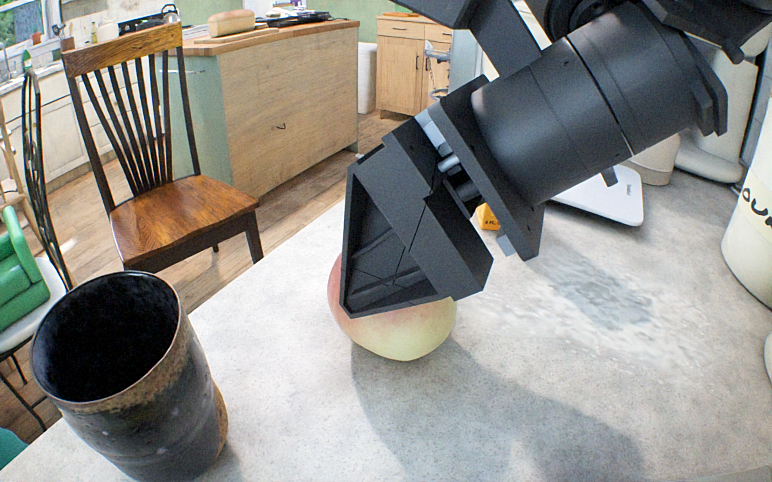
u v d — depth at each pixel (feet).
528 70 0.512
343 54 7.671
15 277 2.542
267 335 0.910
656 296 1.010
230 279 5.618
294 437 0.696
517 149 0.523
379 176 0.503
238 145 6.171
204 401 0.533
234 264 5.902
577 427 0.695
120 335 0.619
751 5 0.285
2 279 2.443
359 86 11.315
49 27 7.598
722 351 0.803
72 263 5.719
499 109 0.530
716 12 0.370
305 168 7.869
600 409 0.724
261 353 0.865
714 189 1.672
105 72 8.071
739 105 1.573
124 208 4.457
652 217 1.390
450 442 0.692
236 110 5.884
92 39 8.610
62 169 7.854
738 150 1.694
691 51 0.372
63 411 0.383
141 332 0.637
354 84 8.346
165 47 4.402
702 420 0.646
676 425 0.653
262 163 6.787
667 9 0.331
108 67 4.024
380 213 0.615
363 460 0.662
